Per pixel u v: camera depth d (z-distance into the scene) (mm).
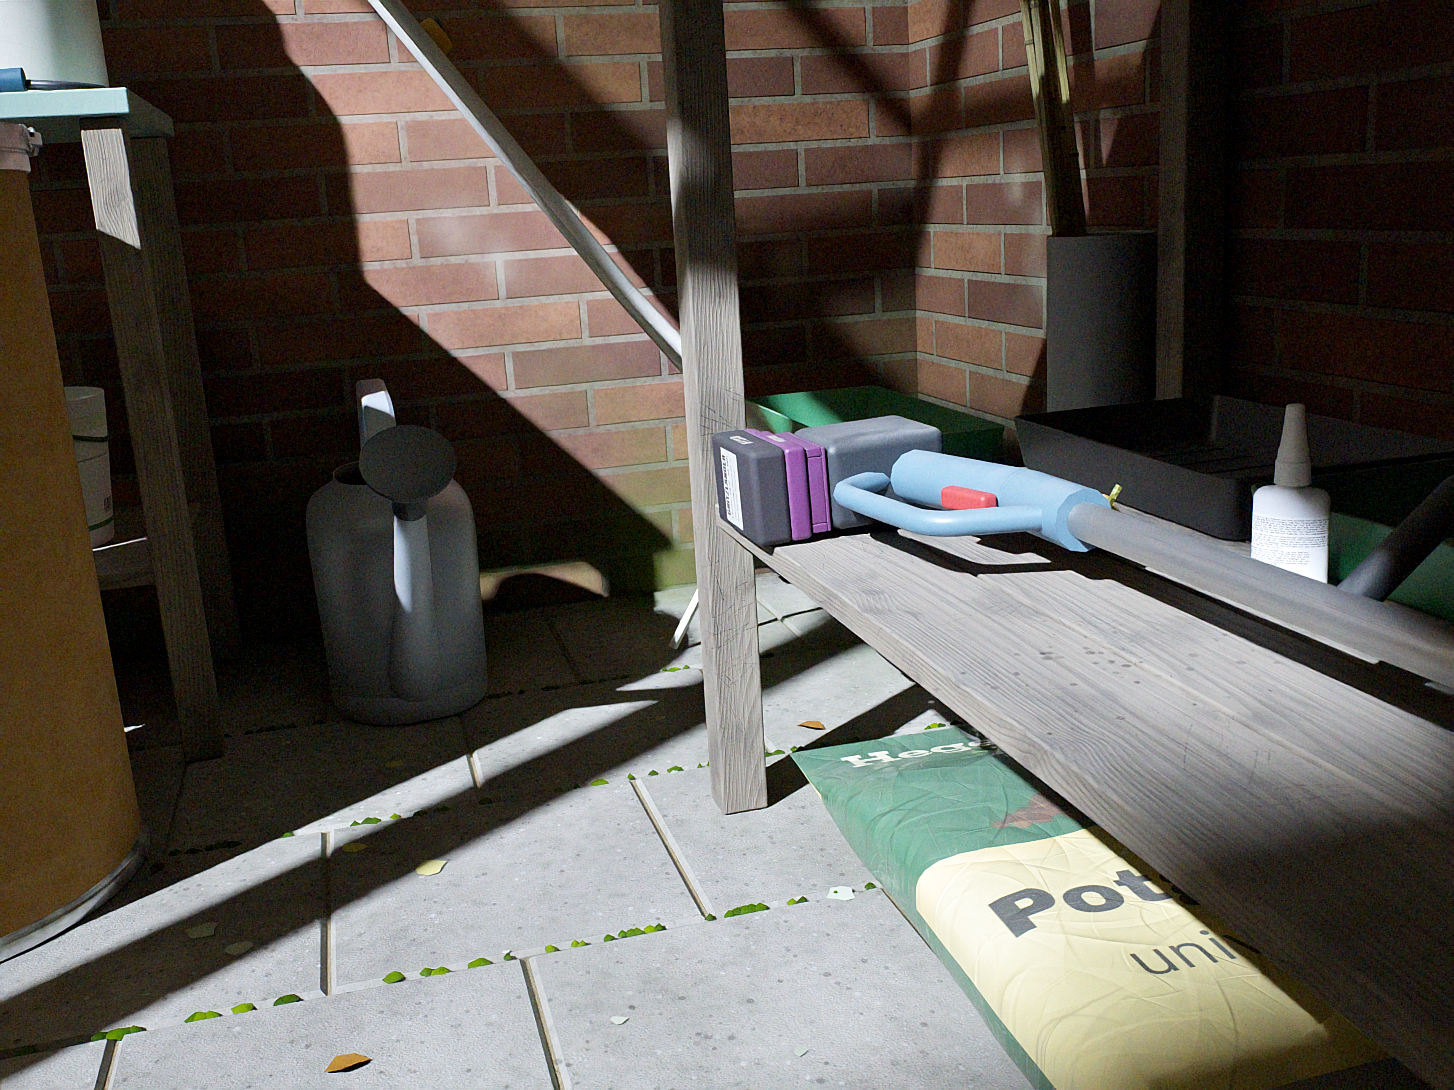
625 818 1308
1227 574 729
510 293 1899
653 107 1896
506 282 1894
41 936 1137
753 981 1024
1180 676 743
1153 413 1316
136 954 1115
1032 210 1688
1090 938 877
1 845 1108
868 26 1951
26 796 1123
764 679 1656
